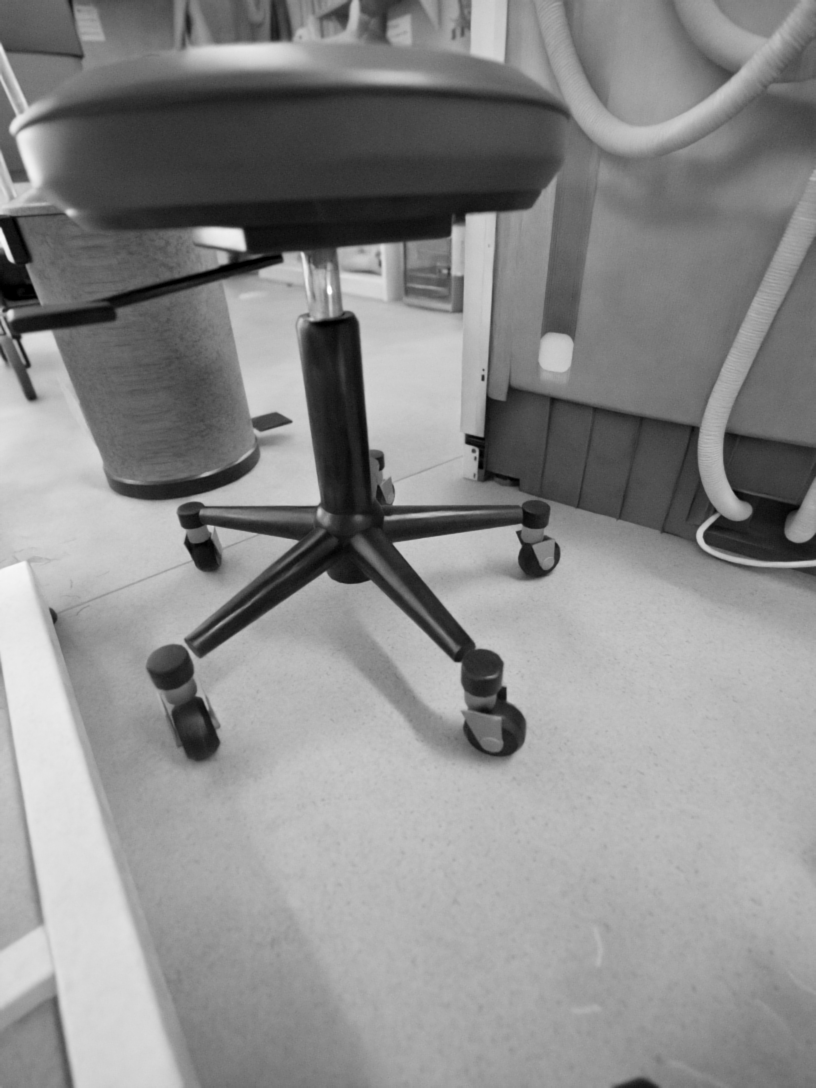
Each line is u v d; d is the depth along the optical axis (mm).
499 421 748
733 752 414
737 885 335
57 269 625
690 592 579
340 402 416
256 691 484
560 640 525
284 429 1031
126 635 553
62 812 328
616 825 370
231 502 789
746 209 466
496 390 706
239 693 483
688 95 451
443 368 1349
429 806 387
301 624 558
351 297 2357
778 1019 279
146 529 732
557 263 585
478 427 751
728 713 445
